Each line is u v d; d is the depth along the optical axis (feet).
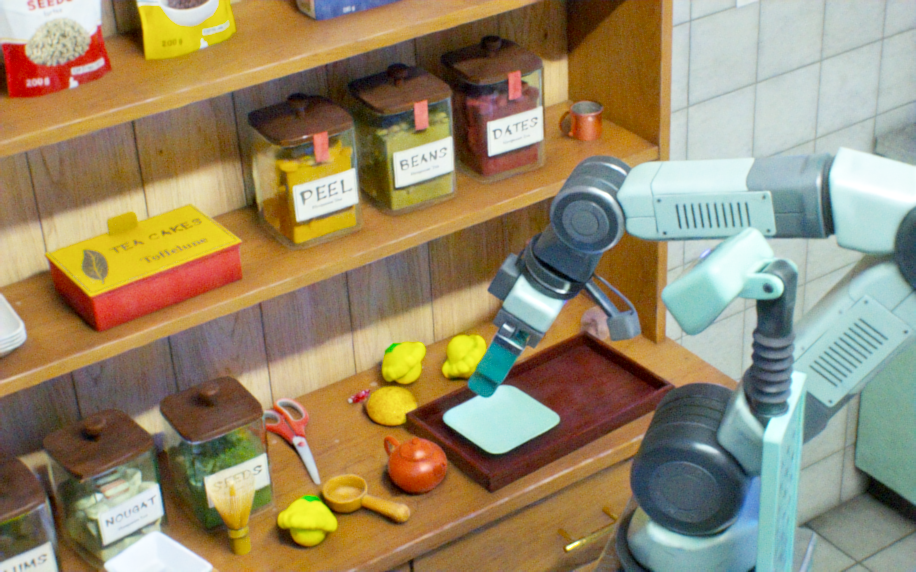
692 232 4.749
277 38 6.421
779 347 4.441
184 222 6.742
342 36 6.409
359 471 7.344
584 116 7.590
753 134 9.029
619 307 8.318
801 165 4.631
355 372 8.047
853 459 10.950
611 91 7.757
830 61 9.146
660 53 7.340
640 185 4.755
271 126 6.718
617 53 7.616
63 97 6.008
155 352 7.297
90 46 6.052
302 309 7.677
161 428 7.491
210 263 6.547
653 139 7.599
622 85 7.666
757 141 9.072
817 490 10.855
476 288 8.267
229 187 7.160
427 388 7.897
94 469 6.577
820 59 9.091
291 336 7.706
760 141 9.086
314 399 7.859
